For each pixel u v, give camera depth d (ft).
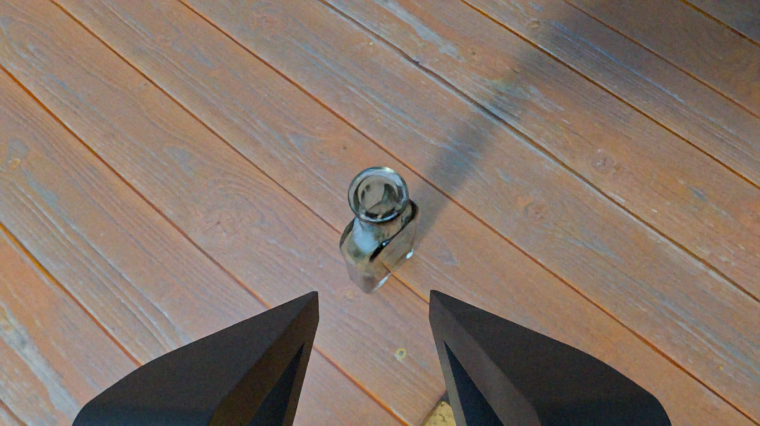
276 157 0.773
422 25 0.862
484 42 0.851
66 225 0.733
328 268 0.714
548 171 0.768
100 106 0.803
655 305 0.698
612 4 0.883
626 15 0.874
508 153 0.778
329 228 0.734
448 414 0.593
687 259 0.722
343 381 0.661
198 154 0.774
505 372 0.273
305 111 0.802
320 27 0.859
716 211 0.748
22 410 0.644
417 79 0.824
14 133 0.785
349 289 0.703
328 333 0.682
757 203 0.753
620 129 0.795
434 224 0.737
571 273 0.713
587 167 0.771
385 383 0.661
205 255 0.719
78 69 0.828
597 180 0.764
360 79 0.823
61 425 0.638
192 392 0.246
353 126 0.793
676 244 0.729
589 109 0.807
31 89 0.814
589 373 0.267
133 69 0.828
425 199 0.751
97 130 0.788
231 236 0.729
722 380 0.664
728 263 0.720
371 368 0.667
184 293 0.700
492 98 0.812
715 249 0.727
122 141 0.781
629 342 0.681
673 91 0.821
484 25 0.863
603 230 0.736
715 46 0.854
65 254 0.717
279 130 0.789
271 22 0.862
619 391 0.245
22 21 0.863
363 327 0.685
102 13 0.869
